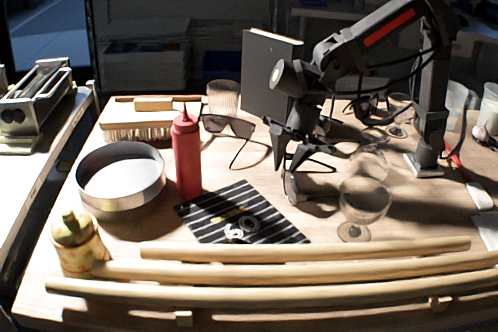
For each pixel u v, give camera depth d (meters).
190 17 2.592
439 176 0.900
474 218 0.770
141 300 0.541
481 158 0.980
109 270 0.573
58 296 0.571
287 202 0.803
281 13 2.680
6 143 0.844
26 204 0.710
